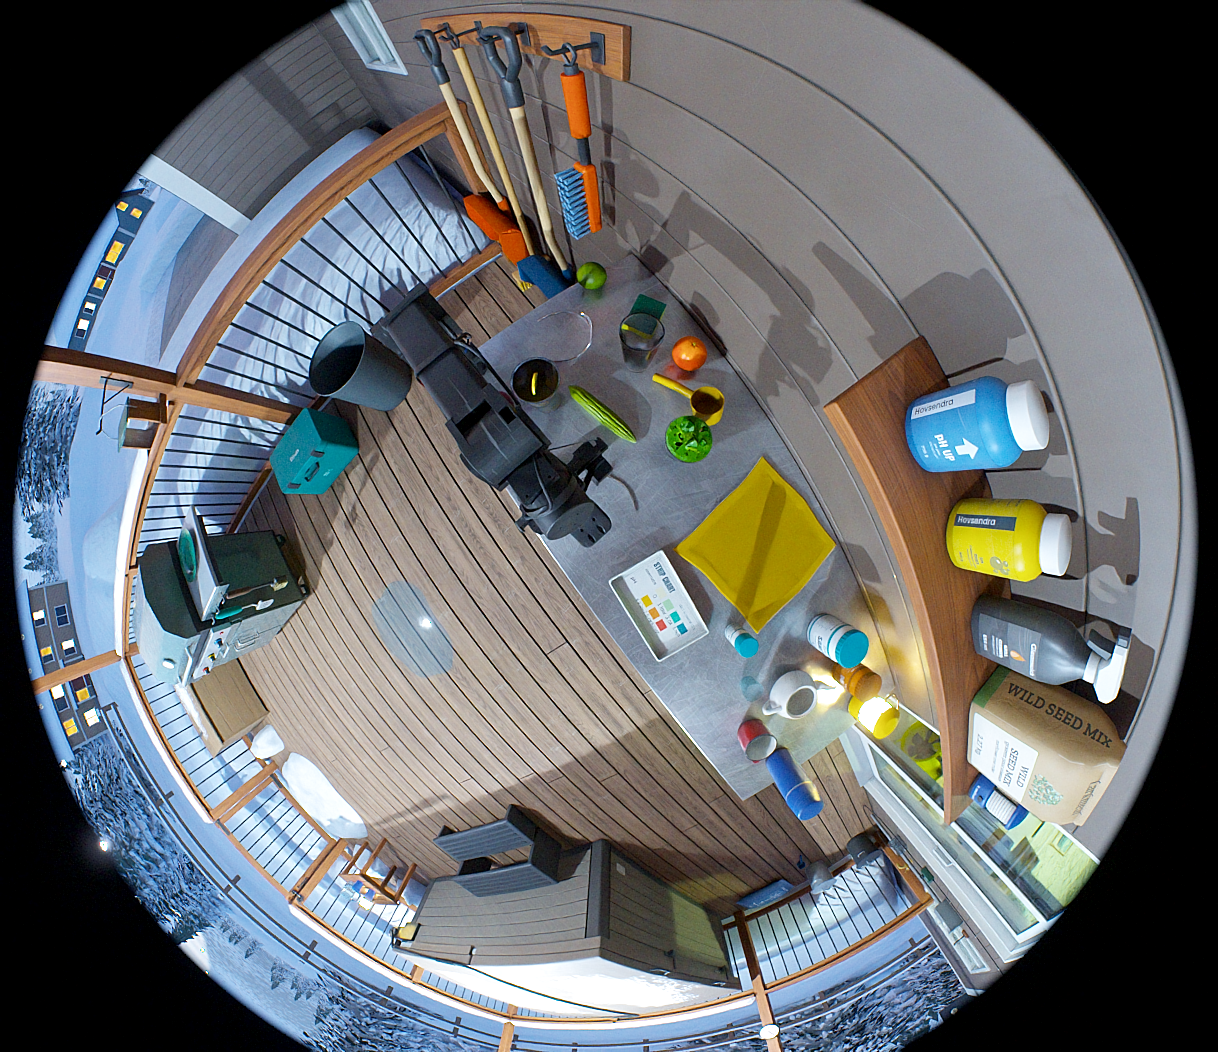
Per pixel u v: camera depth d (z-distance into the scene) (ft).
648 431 2.451
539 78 0.952
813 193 0.776
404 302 1.010
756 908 6.318
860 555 2.280
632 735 5.765
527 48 0.627
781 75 0.343
